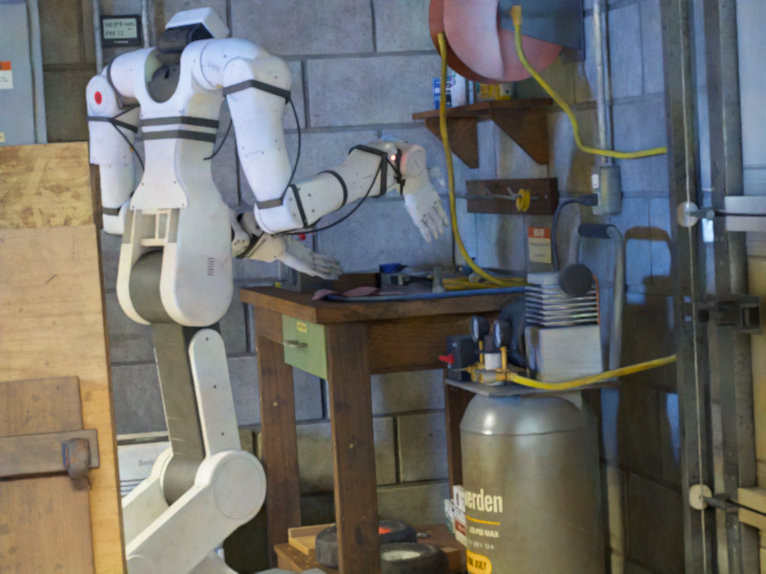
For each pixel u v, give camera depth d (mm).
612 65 4021
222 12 5069
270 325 4692
